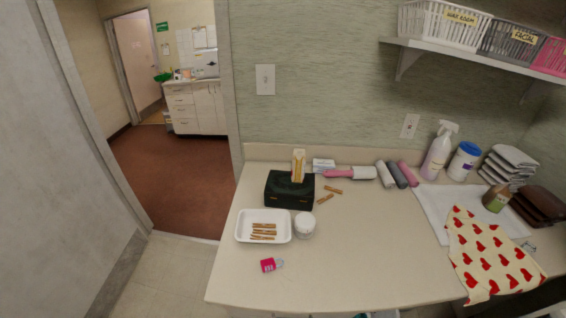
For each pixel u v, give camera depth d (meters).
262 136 0.809
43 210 0.612
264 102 0.723
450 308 0.912
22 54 0.480
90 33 2.125
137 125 3.414
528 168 0.537
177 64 2.705
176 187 1.999
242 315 0.571
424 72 0.584
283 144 0.805
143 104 3.552
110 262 0.991
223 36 0.580
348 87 0.660
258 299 0.404
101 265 0.915
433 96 0.629
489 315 0.682
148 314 0.961
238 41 0.597
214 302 0.393
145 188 1.969
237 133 0.798
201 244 1.455
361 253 0.494
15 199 0.497
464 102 0.619
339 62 0.612
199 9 2.224
